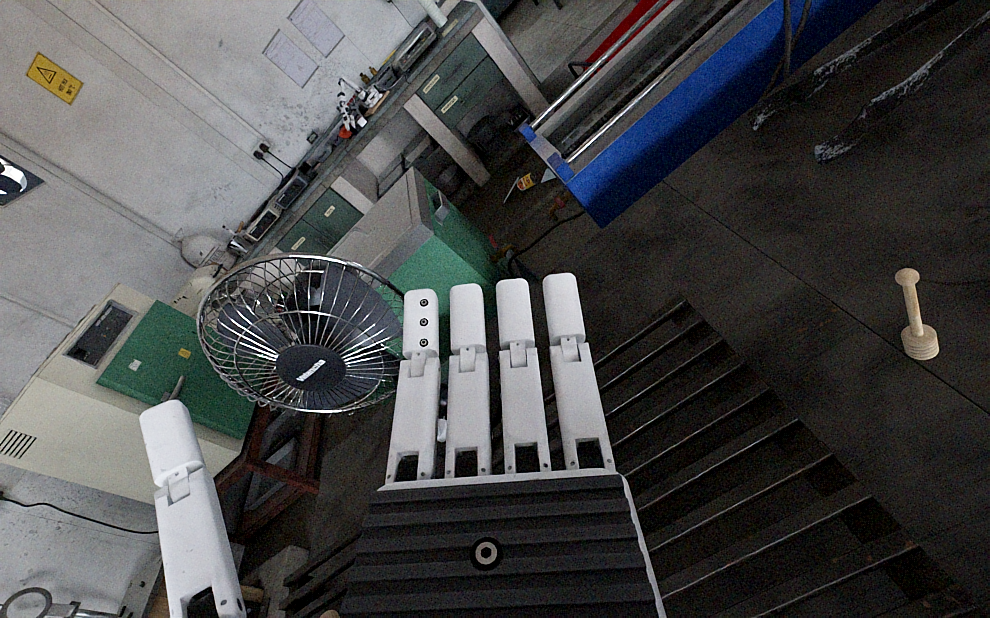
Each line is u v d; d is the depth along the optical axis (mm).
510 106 3492
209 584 124
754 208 551
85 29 2846
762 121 615
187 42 2976
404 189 1107
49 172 3197
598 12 3566
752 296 489
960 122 442
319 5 2984
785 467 332
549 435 573
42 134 3138
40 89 2987
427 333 179
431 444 153
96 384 1891
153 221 3623
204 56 3038
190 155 3384
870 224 446
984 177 402
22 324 2440
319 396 558
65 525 2049
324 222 3166
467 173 3158
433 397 164
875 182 466
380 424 863
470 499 124
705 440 440
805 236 486
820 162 516
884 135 488
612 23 3223
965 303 362
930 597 253
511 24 5296
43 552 1937
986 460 308
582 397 154
